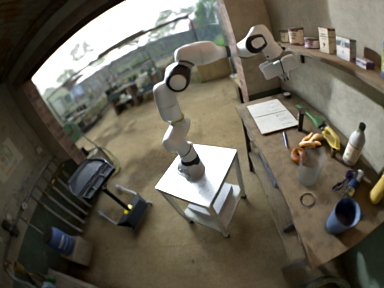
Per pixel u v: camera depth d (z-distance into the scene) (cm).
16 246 68.9
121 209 191.2
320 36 46.0
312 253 36.4
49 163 159.0
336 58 41.4
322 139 71.7
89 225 181.7
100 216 190.7
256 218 130.9
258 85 140.2
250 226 127.1
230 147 216.3
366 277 27.6
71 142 192.4
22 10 35.2
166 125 328.7
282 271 83.8
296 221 48.8
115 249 144.1
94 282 109.5
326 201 48.2
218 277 99.4
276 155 77.2
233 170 184.8
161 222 160.4
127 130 383.8
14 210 89.6
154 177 220.3
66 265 124.8
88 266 127.9
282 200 104.8
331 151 60.6
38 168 147.8
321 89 78.6
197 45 58.6
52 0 49.0
